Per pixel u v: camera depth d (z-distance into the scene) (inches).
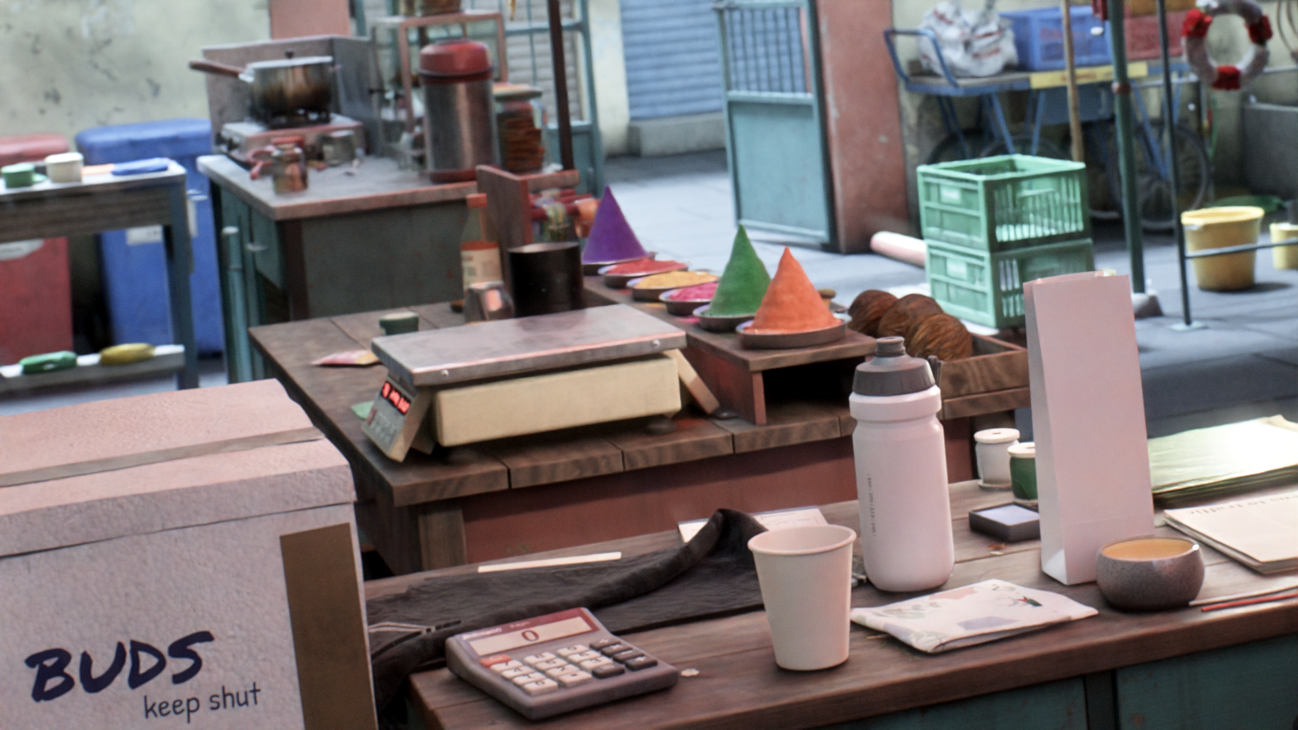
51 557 65.73
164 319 350.53
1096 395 79.99
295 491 67.72
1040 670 73.01
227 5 373.22
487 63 216.97
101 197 284.23
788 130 417.89
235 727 67.20
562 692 70.89
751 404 122.48
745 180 434.64
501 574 84.77
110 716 66.14
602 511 120.79
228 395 80.82
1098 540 79.98
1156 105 423.52
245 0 374.08
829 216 407.29
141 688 66.39
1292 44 432.06
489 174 171.91
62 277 345.53
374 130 254.47
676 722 69.45
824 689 71.21
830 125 405.69
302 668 67.74
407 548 120.58
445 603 82.42
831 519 91.56
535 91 221.87
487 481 117.09
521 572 84.67
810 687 71.51
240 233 237.88
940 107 408.53
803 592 72.38
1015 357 126.29
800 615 72.50
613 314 129.21
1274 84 430.90
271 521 67.53
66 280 346.03
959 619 76.40
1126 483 80.23
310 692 67.81
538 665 73.11
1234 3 308.03
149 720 66.47
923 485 80.14
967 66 387.82
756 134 429.02
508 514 119.29
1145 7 322.02
